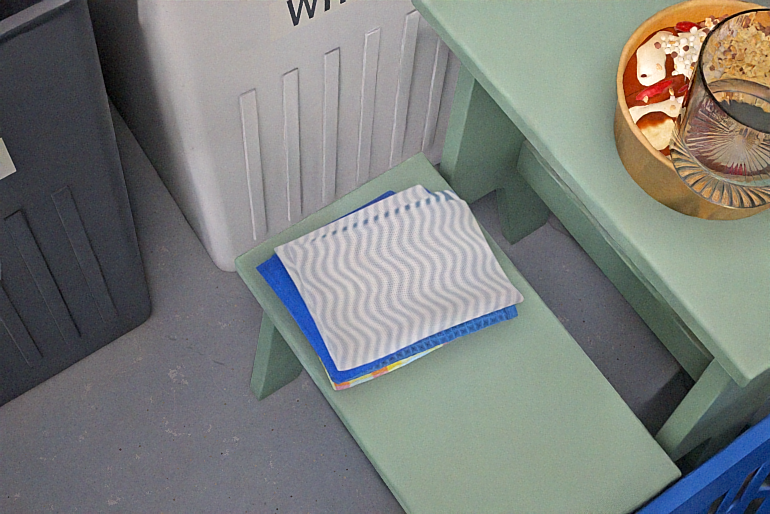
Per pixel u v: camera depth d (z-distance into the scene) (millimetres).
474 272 1049
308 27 1015
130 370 1290
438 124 1320
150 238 1360
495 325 1052
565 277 1354
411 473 991
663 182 797
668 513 962
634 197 824
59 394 1275
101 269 1153
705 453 1192
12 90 859
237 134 1095
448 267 1049
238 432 1263
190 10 905
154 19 908
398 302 1032
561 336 1049
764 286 797
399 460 996
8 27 797
